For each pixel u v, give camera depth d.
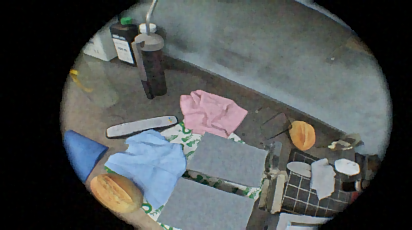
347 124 0.570
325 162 0.543
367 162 0.635
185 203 0.301
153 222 0.313
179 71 0.646
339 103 0.502
